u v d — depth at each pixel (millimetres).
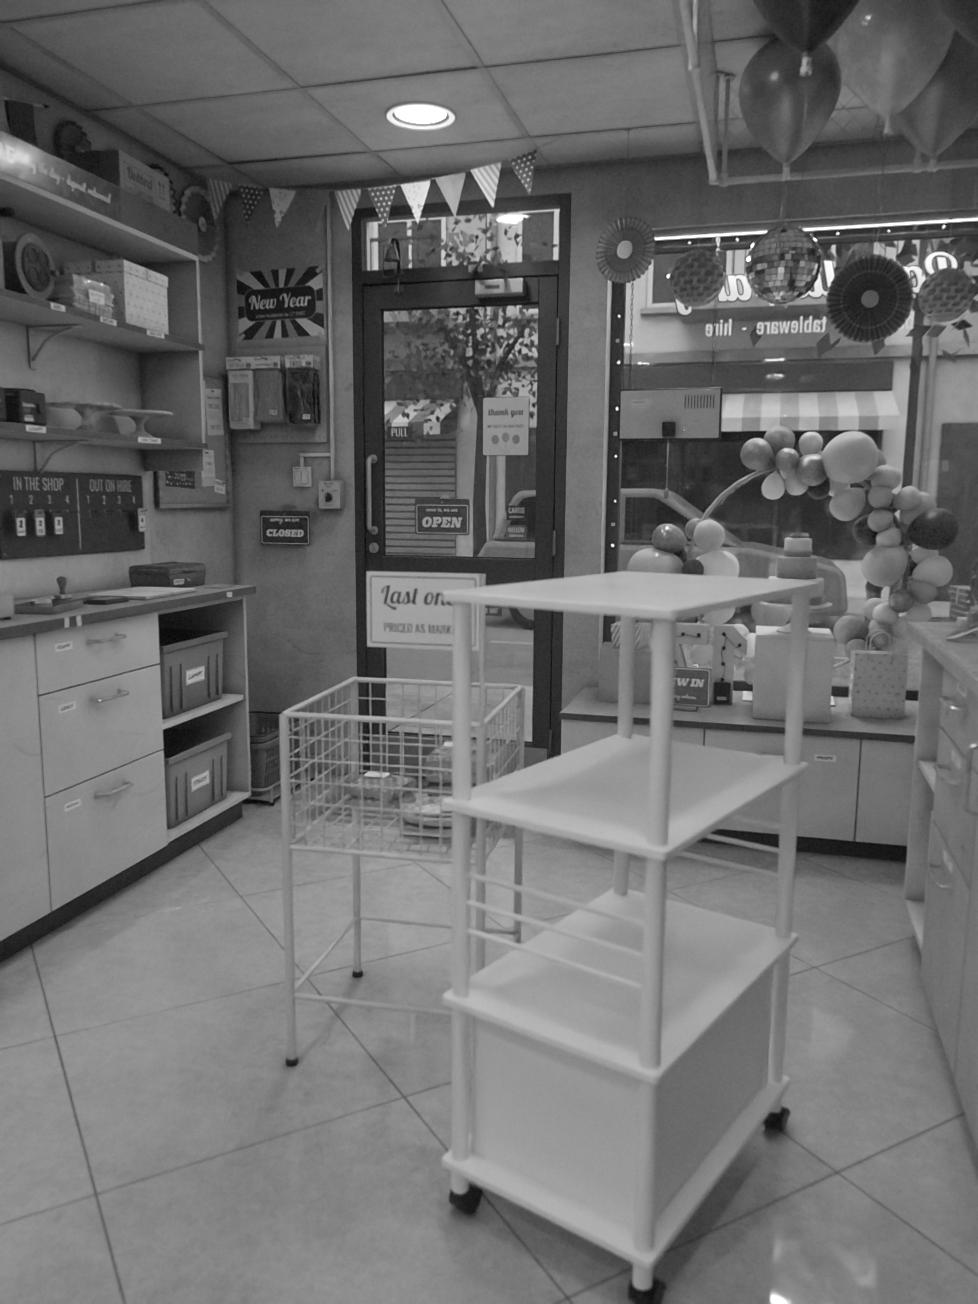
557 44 2826
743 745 3467
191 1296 1542
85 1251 1632
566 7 2614
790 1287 1568
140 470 3717
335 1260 1617
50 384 3232
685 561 3917
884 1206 1751
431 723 1989
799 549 3496
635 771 1787
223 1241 1656
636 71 3000
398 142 3612
